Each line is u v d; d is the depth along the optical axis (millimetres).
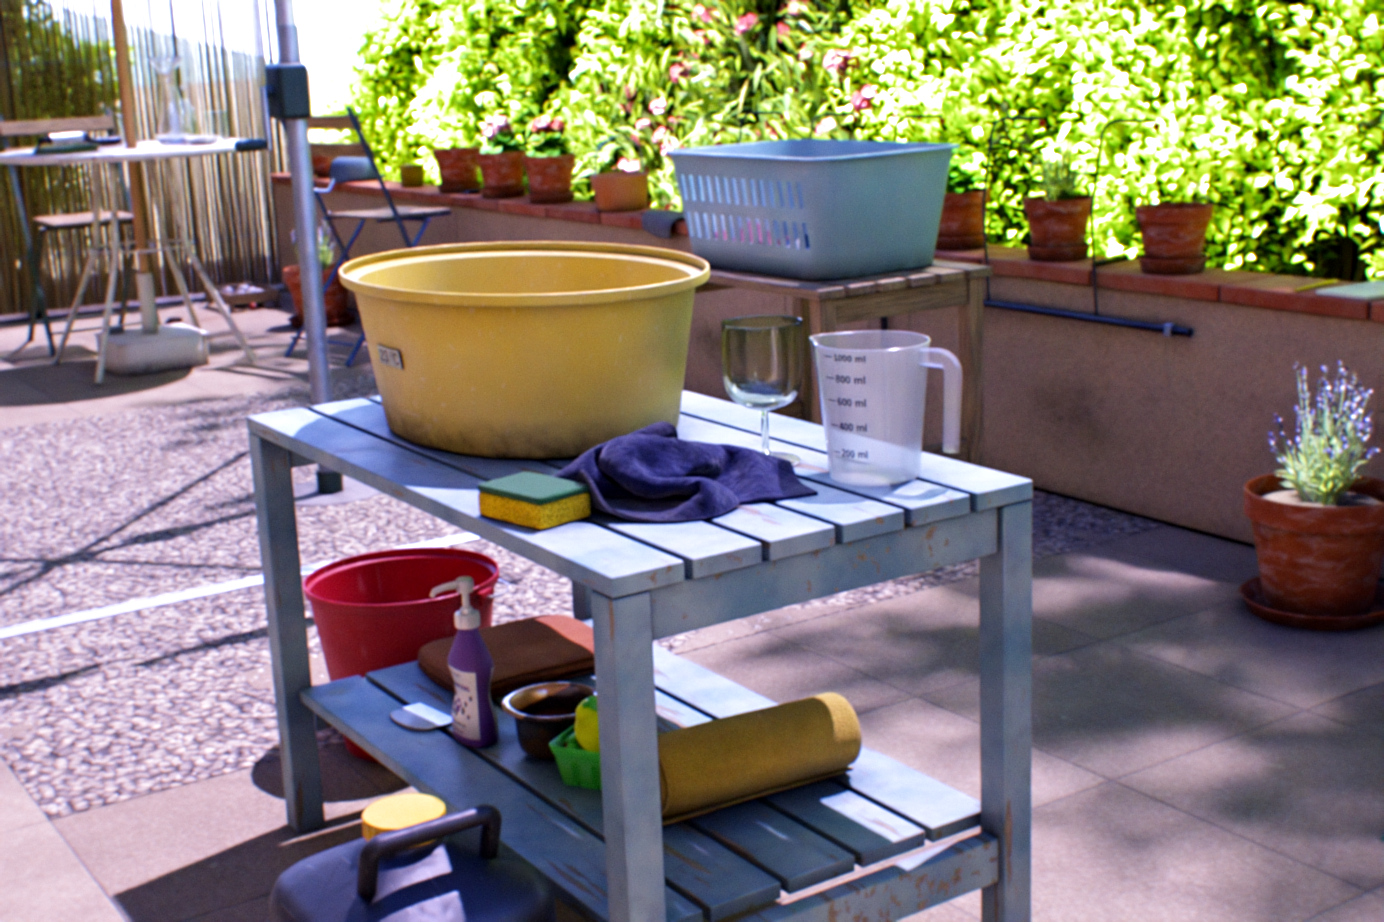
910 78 4903
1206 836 2225
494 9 6830
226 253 7509
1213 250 3955
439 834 1566
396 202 6507
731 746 1861
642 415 1948
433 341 1938
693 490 1696
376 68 7674
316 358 4040
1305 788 2349
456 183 6155
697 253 3587
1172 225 3494
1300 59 3831
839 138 4944
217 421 4991
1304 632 2934
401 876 1578
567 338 1877
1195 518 3535
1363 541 2907
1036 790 2378
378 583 2721
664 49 5990
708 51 5499
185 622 3237
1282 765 2423
